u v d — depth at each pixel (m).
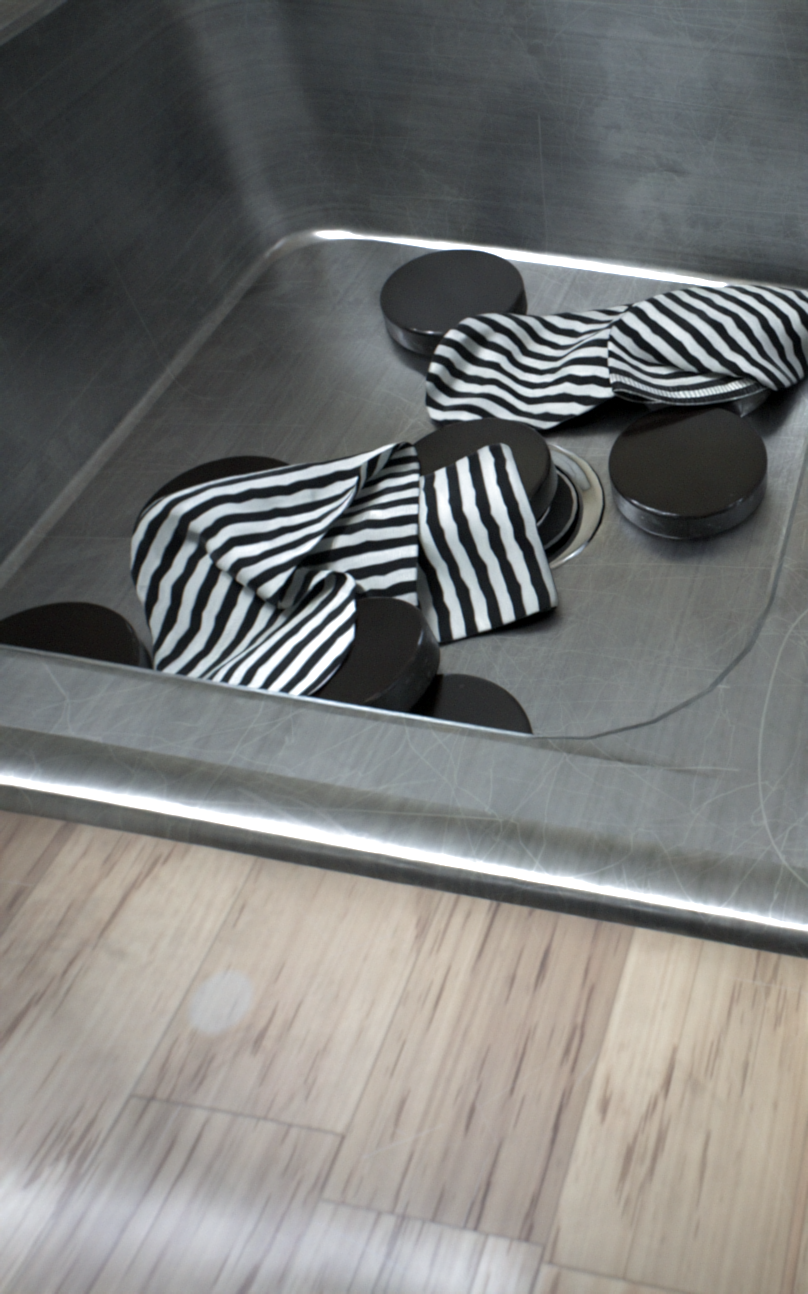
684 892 0.245
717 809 0.260
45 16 0.512
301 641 0.464
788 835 0.256
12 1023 0.229
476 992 0.234
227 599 0.491
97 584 0.511
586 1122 0.219
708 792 0.263
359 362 0.616
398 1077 0.223
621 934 0.243
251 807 0.256
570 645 0.497
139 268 0.580
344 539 0.501
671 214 0.652
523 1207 0.209
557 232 0.673
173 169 0.597
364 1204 0.209
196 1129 0.216
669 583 0.521
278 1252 0.204
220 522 0.488
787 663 0.287
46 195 0.520
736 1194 0.211
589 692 0.481
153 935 0.240
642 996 0.235
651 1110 0.220
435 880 0.248
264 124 0.643
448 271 0.645
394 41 0.612
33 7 0.510
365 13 0.604
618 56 0.596
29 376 0.520
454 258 0.653
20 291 0.511
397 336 0.621
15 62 0.499
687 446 0.557
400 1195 0.210
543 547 0.512
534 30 0.594
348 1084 0.222
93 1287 0.202
